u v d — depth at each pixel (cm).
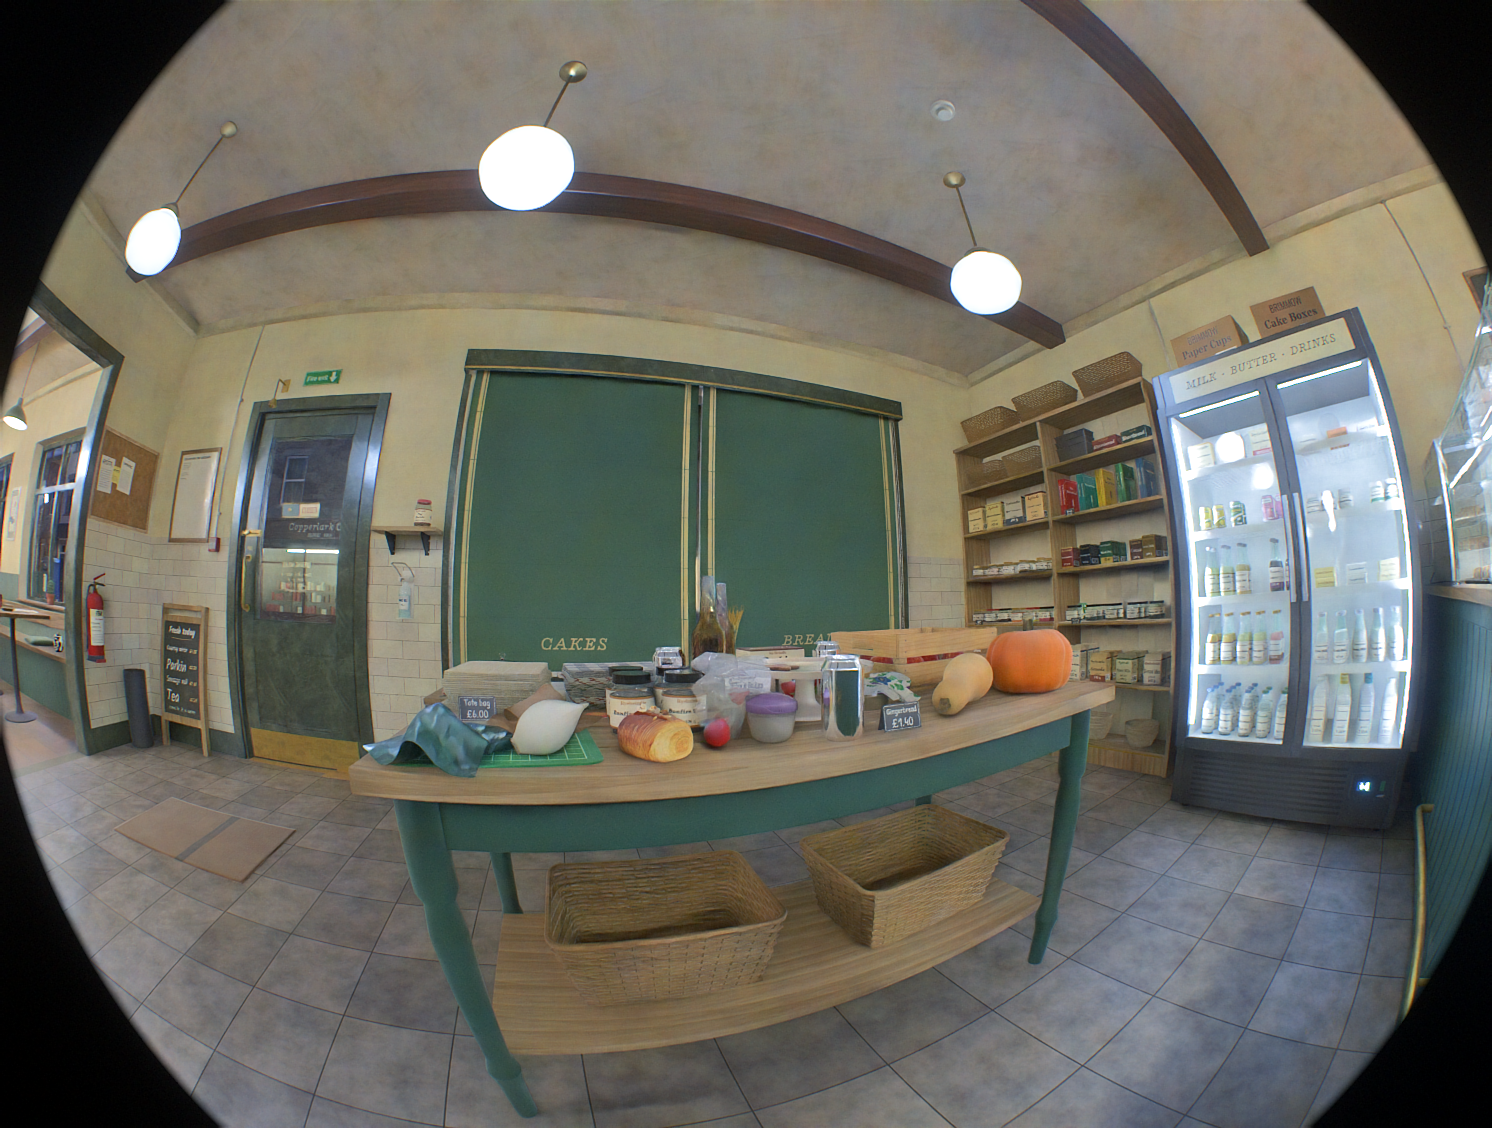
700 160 165.9
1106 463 257.5
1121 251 189.3
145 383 106.2
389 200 131.6
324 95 65.2
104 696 76.5
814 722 84.6
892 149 156.3
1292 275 115.6
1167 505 200.5
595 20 84.3
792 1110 52.1
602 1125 43.7
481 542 239.2
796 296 279.8
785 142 156.5
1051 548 278.5
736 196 190.1
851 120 141.8
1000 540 355.2
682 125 144.2
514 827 53.1
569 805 56.3
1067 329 274.7
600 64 105.7
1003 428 321.0
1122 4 47.1
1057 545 278.4
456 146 127.0
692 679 76.8
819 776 63.3
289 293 172.8
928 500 353.7
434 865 46.2
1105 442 241.8
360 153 106.3
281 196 101.7
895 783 74.6
